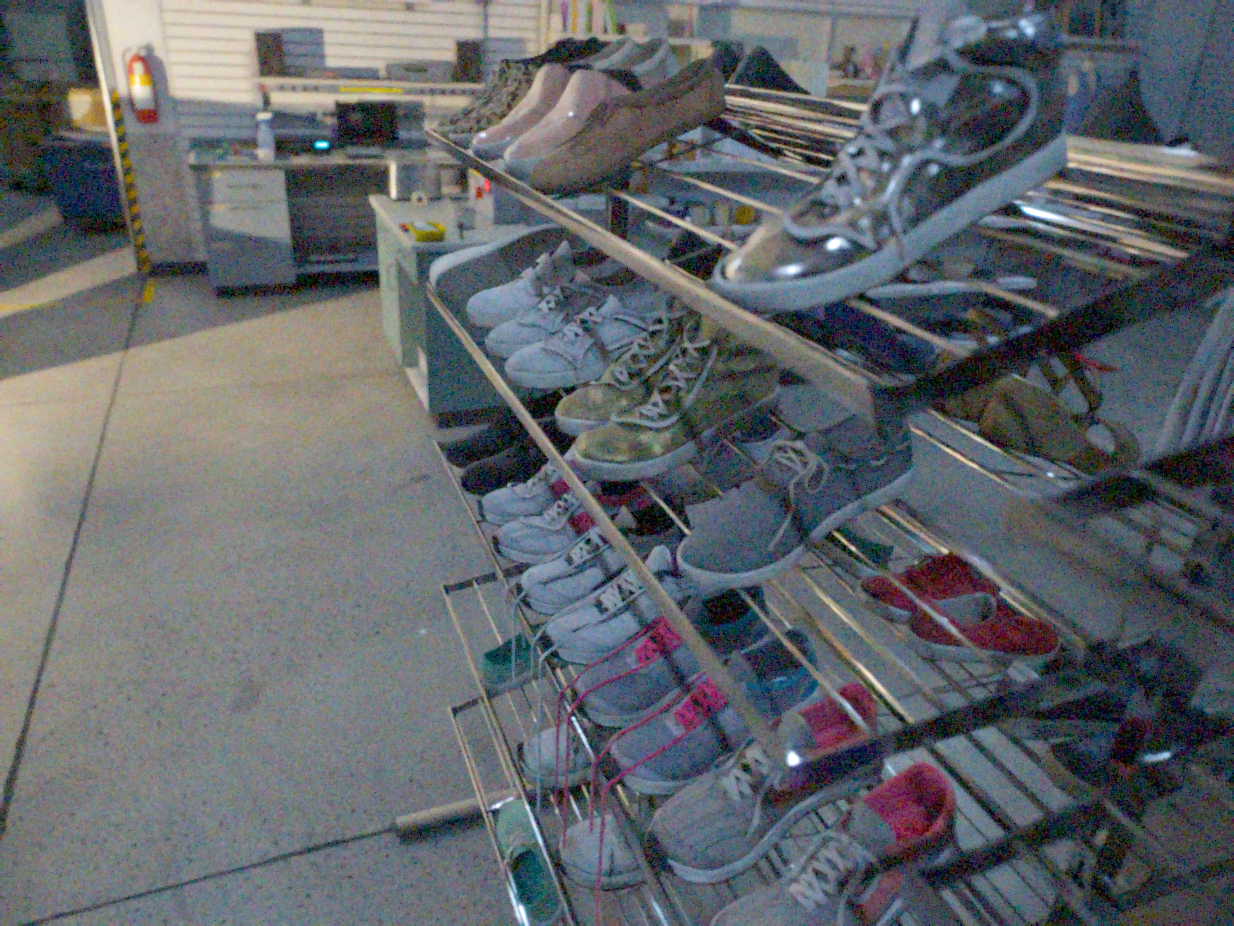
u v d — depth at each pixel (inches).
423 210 174.09
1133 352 227.69
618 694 40.24
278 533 128.45
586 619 44.68
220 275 226.75
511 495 55.56
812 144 54.50
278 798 85.17
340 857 79.54
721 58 57.89
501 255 58.68
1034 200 217.05
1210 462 15.49
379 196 185.39
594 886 47.18
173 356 191.29
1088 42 320.37
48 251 265.87
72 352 190.49
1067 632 25.99
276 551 124.14
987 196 23.33
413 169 179.08
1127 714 28.46
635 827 46.84
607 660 42.03
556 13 253.93
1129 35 332.39
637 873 47.13
